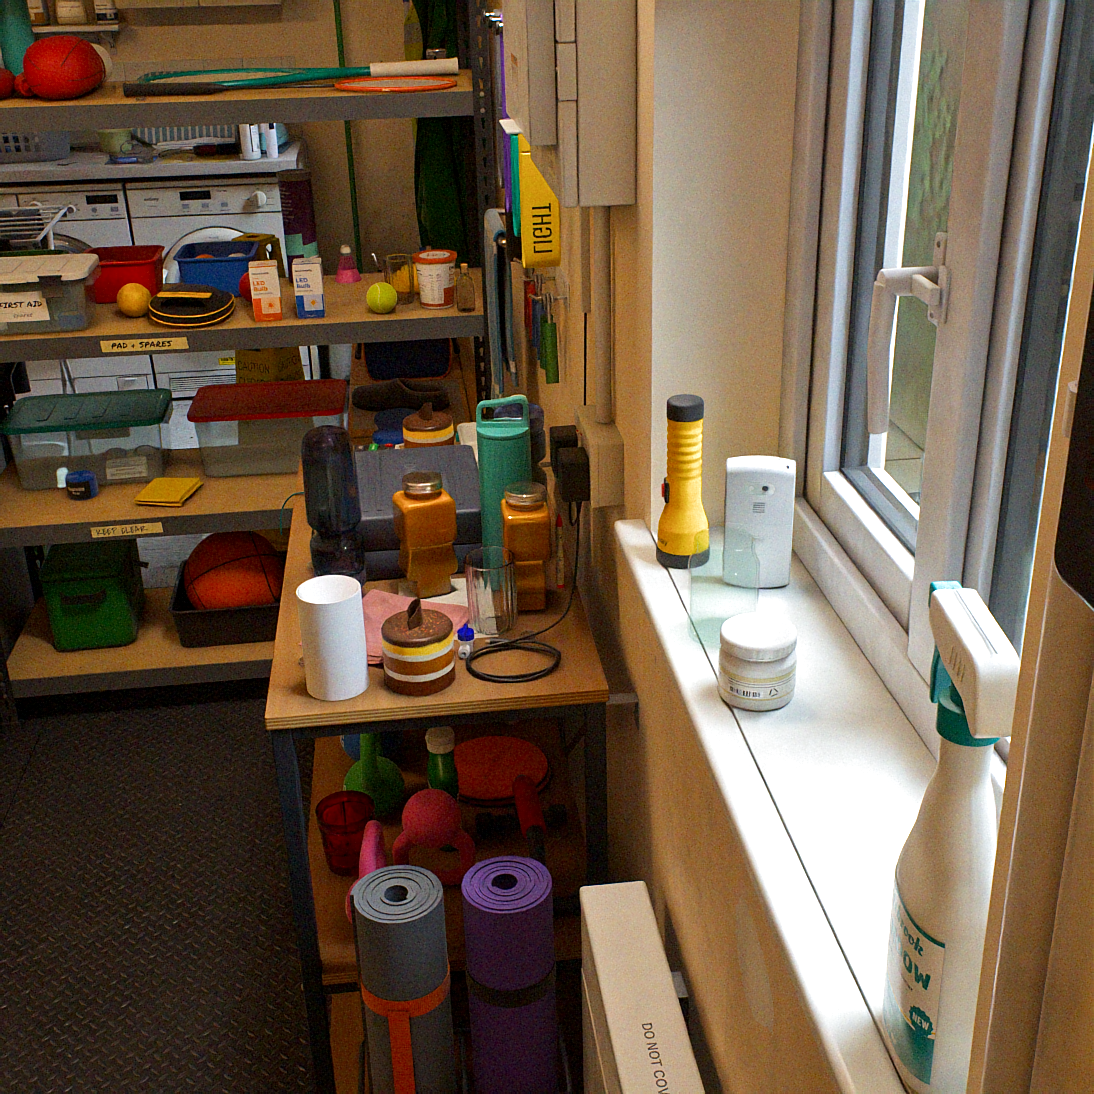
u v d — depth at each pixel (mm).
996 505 999
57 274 2807
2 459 3428
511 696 1621
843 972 873
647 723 1627
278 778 1634
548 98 1412
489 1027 1677
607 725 1998
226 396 3287
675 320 1409
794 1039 1039
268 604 3242
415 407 3698
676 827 1482
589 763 1676
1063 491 270
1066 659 514
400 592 1880
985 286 947
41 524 3020
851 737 1119
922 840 744
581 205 1440
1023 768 547
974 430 992
